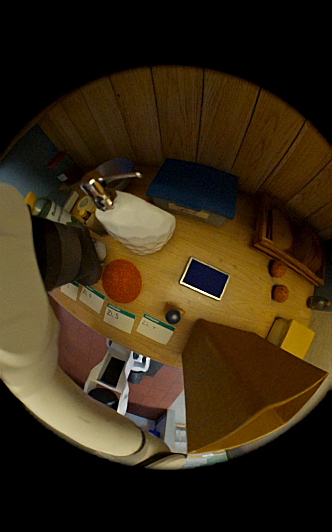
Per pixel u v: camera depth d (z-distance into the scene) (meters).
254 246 0.263
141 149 0.257
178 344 0.251
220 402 0.056
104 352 1.056
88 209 0.305
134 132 0.193
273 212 0.235
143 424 0.696
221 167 0.247
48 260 0.078
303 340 0.159
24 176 0.141
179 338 0.253
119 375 0.370
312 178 0.096
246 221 0.281
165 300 0.267
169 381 0.980
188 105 0.095
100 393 0.263
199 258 0.275
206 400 0.072
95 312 0.270
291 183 0.160
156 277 0.274
